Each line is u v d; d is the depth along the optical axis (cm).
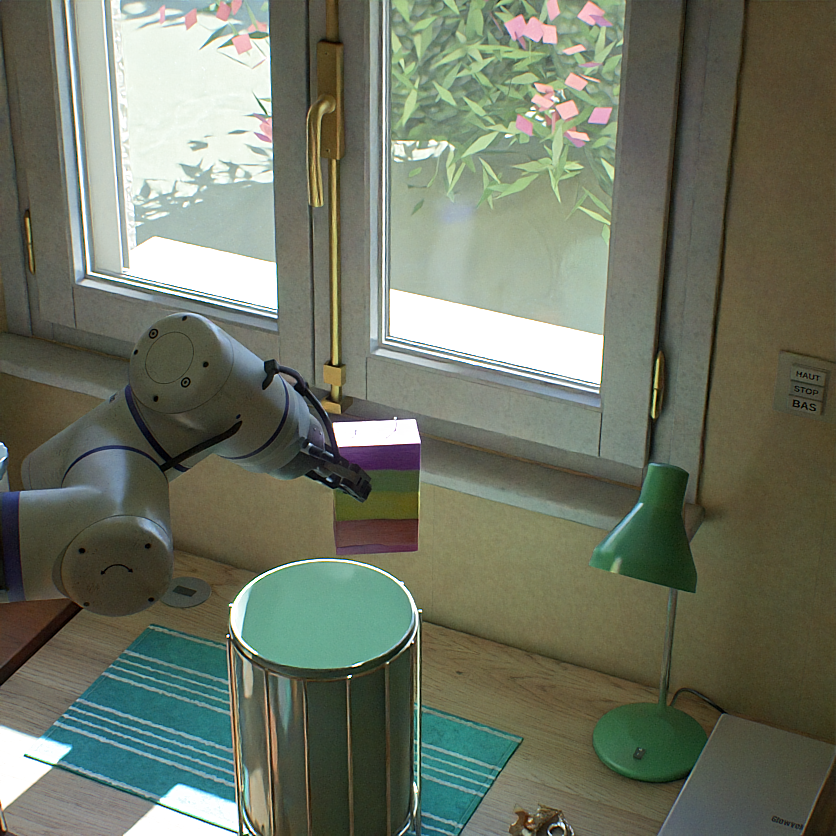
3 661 265.7
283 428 187.1
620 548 220.6
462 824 235.2
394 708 213.6
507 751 247.1
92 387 270.5
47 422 288.9
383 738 214.1
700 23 216.1
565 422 246.3
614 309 235.5
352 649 228.8
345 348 256.1
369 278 249.7
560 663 263.5
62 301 274.1
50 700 255.3
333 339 255.0
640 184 226.3
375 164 242.6
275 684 208.4
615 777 243.4
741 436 238.1
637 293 233.1
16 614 275.2
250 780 220.2
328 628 227.7
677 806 228.6
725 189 223.1
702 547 248.1
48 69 256.3
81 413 285.0
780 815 227.5
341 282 251.4
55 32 253.9
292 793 215.5
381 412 260.7
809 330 227.5
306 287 254.3
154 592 170.7
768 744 238.6
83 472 176.0
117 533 167.3
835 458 233.8
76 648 265.1
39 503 170.3
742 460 239.6
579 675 261.3
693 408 238.3
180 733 249.4
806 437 234.2
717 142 220.8
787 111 216.3
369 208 244.8
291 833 218.8
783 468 237.6
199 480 280.9
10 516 169.1
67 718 251.8
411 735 217.3
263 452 187.4
